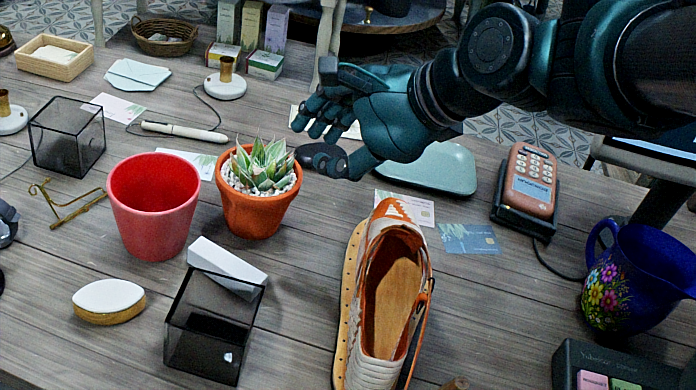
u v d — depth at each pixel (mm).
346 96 575
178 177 713
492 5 379
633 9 254
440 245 692
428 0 2715
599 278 533
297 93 968
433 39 3016
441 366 562
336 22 2388
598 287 532
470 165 787
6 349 623
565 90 312
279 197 656
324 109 608
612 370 485
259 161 697
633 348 537
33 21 3348
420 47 2945
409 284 628
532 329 578
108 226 757
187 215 657
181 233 678
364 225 704
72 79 1034
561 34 322
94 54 1102
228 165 723
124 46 2584
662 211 587
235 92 952
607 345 545
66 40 1079
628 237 538
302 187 791
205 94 977
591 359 497
